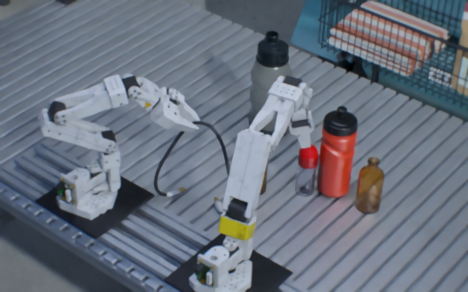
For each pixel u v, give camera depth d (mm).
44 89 2269
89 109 1757
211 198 1971
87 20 2505
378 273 1817
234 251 1706
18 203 1945
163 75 2317
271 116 1733
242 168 1672
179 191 1972
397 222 1930
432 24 2742
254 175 1665
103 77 2309
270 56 2019
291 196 1987
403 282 1801
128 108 2207
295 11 4109
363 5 2795
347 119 1890
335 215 1941
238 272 1736
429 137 2152
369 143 2129
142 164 2051
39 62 2345
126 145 2100
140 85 1825
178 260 1801
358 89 2291
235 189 1683
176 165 2059
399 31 2687
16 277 2855
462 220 1939
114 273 1855
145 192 1924
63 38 2433
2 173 1967
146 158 2067
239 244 1735
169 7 2577
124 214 1871
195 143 2112
